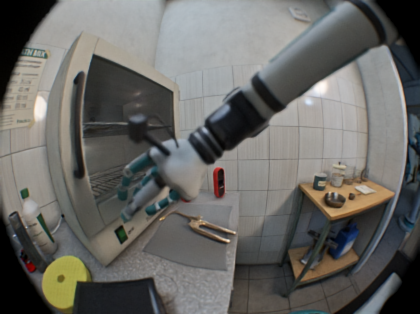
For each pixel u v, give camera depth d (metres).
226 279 0.163
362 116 0.501
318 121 0.621
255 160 0.754
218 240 0.264
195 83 0.734
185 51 0.701
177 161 0.160
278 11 0.474
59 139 0.088
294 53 0.084
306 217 0.745
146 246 0.233
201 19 0.615
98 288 0.060
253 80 0.133
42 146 0.135
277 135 0.699
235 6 0.534
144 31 0.531
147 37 0.585
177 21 0.645
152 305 0.073
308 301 0.372
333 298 0.264
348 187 0.503
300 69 0.090
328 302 0.260
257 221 0.825
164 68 0.753
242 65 0.655
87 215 0.126
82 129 0.127
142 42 0.559
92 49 0.094
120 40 0.381
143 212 0.299
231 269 0.185
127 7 0.274
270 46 0.587
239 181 0.797
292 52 0.085
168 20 0.651
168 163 0.152
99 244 0.143
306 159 0.684
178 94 0.468
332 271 0.404
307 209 0.734
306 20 0.421
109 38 0.304
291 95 0.117
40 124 0.114
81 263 0.097
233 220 0.347
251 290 0.647
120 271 0.143
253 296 0.586
